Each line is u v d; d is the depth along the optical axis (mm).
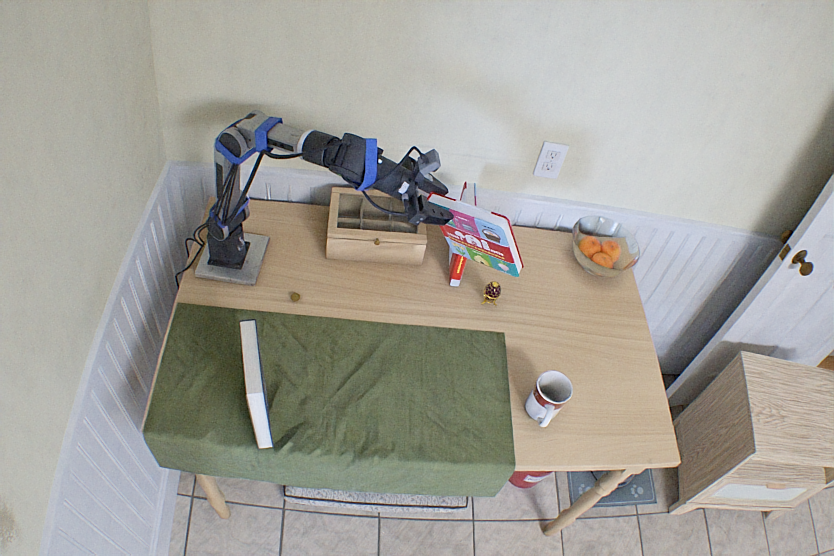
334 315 1345
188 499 1703
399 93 1343
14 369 755
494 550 1759
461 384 1276
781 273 1558
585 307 1477
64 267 932
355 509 1770
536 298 1471
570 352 1377
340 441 1145
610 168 1512
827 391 1655
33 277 813
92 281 1069
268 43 1225
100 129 1014
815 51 1160
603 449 1216
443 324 1376
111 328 1171
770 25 1127
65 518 903
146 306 1418
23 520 742
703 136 1411
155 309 1497
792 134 1377
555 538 1808
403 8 1170
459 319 1392
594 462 1192
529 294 1476
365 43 1237
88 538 1003
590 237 1554
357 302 1380
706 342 2167
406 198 1026
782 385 1645
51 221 861
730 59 1220
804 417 1570
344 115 1390
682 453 1940
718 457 1682
